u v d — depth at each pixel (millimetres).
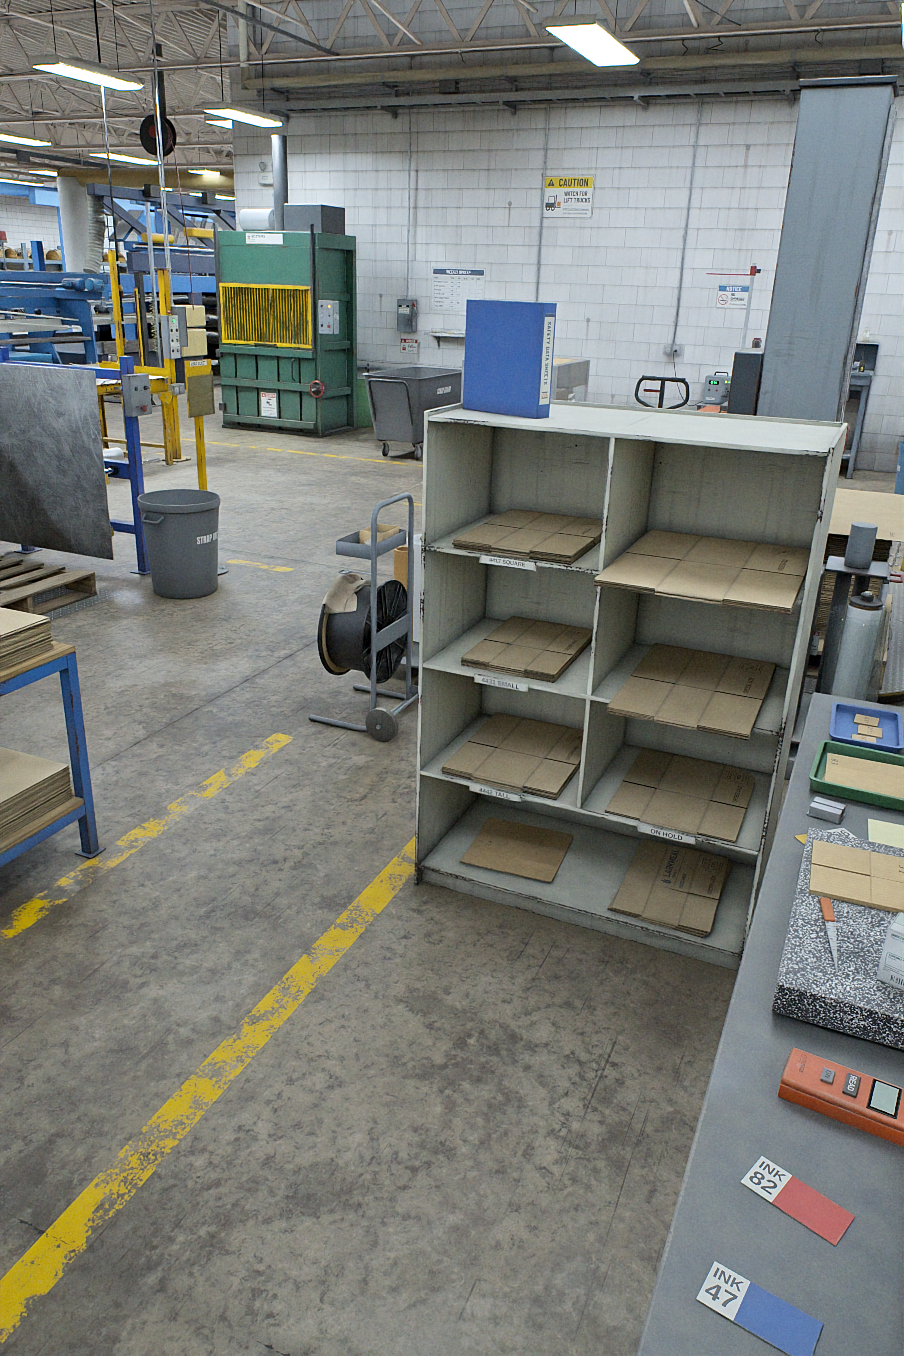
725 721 2530
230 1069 2425
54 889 3102
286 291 11419
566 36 8497
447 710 3147
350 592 4176
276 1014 2610
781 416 3567
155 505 5628
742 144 10373
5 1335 1805
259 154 12615
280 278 11429
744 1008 1365
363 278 12593
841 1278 996
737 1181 1100
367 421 12803
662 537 2865
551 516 3037
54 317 13786
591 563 2638
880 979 1339
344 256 11832
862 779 1985
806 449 2279
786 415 3559
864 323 10458
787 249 3382
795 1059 1237
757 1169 1114
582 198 11195
